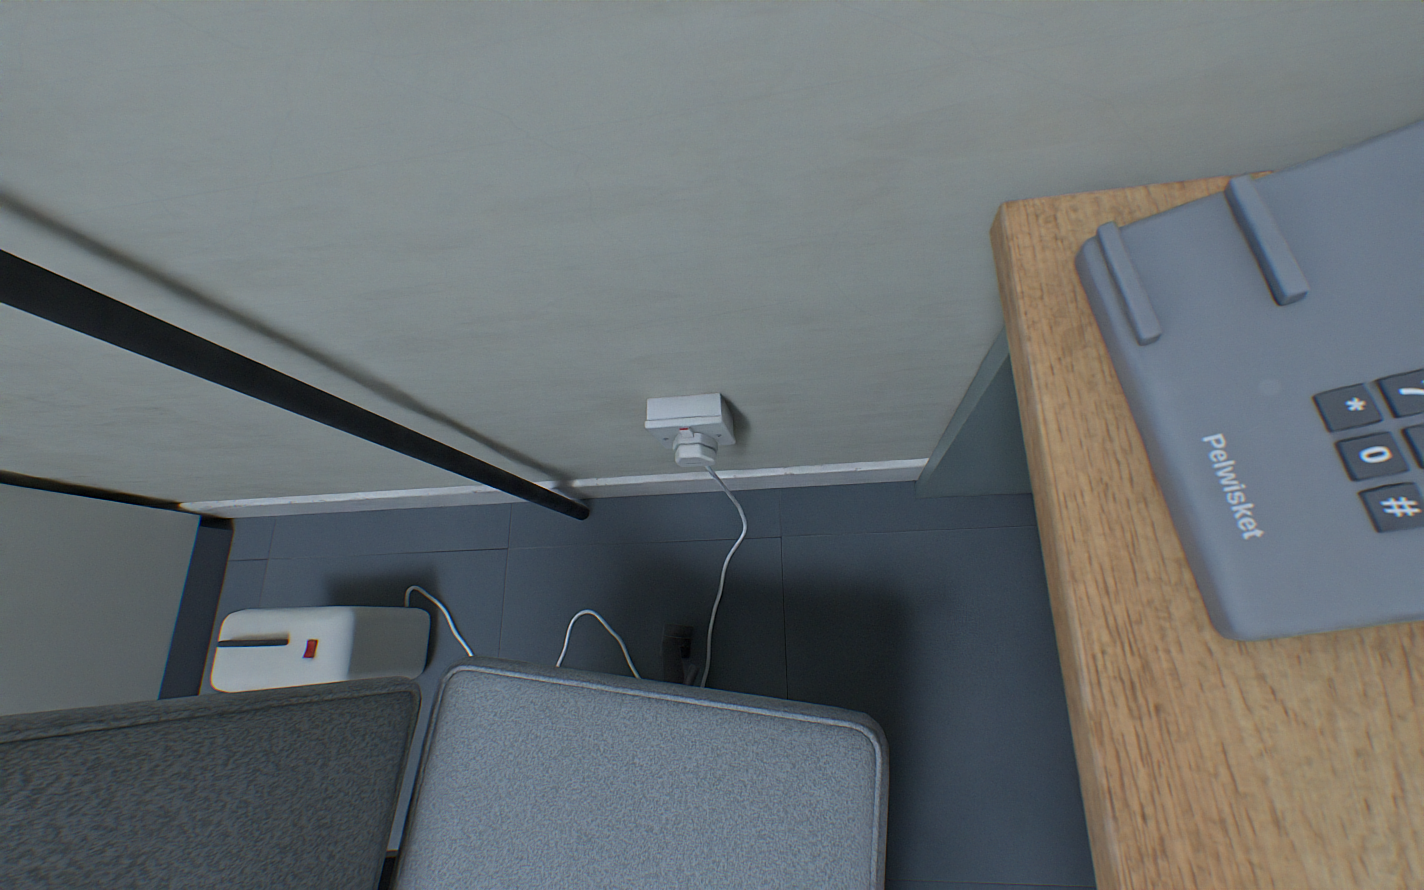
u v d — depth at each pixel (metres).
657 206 0.353
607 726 0.546
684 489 1.045
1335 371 0.239
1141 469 0.275
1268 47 0.262
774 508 1.046
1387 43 0.262
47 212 0.346
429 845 0.541
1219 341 0.258
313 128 0.293
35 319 0.462
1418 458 0.222
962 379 0.624
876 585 0.984
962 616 0.951
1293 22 0.251
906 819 0.887
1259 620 0.233
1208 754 0.241
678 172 0.327
